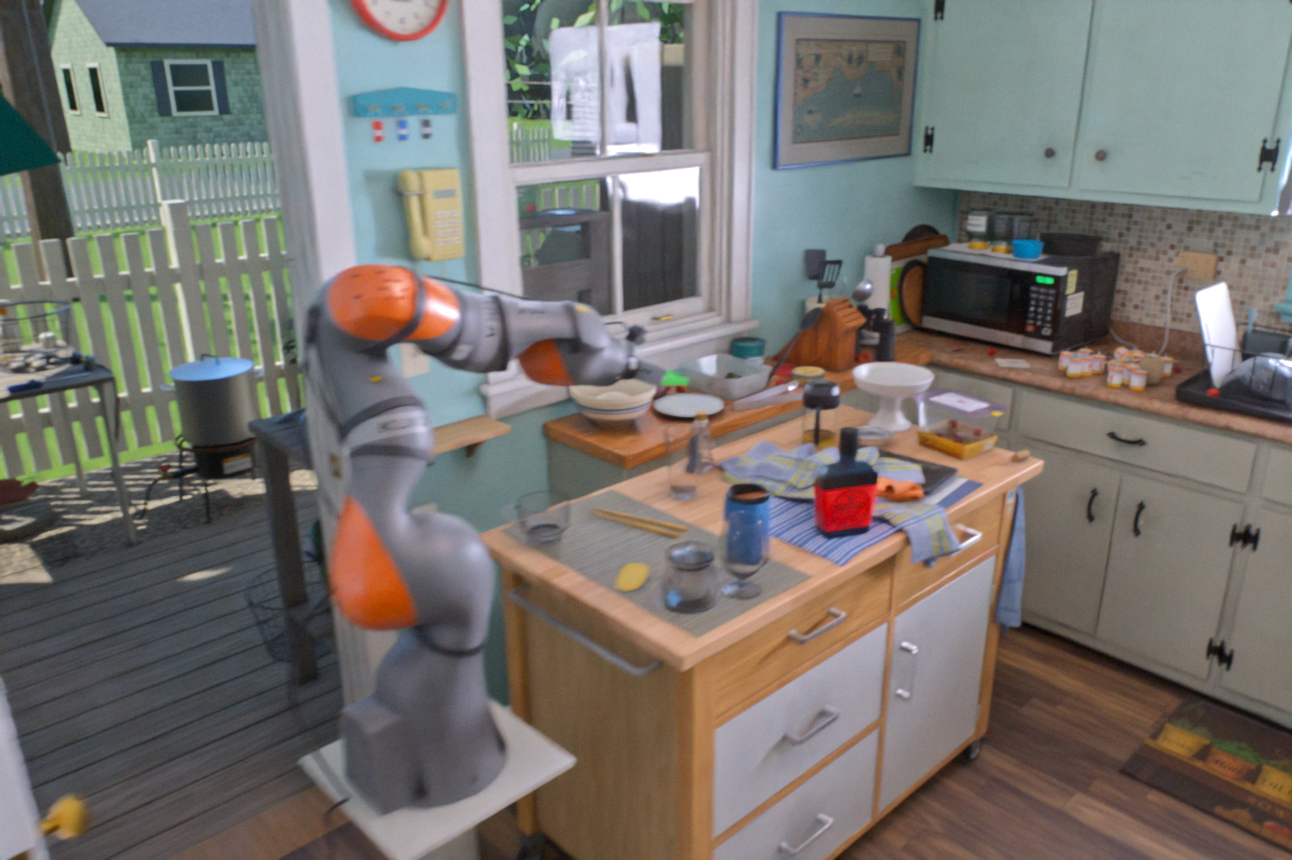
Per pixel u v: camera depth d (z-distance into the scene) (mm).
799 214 3247
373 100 2145
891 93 3403
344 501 1509
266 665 3259
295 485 4696
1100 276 3358
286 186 2170
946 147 3507
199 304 5068
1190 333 3339
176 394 4218
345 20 2076
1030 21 3188
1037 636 3376
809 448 2457
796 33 3005
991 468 2440
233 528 4247
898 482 2192
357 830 2539
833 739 2151
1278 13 2696
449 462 2528
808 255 3302
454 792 1561
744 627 1769
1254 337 2958
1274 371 2709
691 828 1860
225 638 3414
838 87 3201
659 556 2010
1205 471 2829
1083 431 3067
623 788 2044
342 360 1555
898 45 3365
